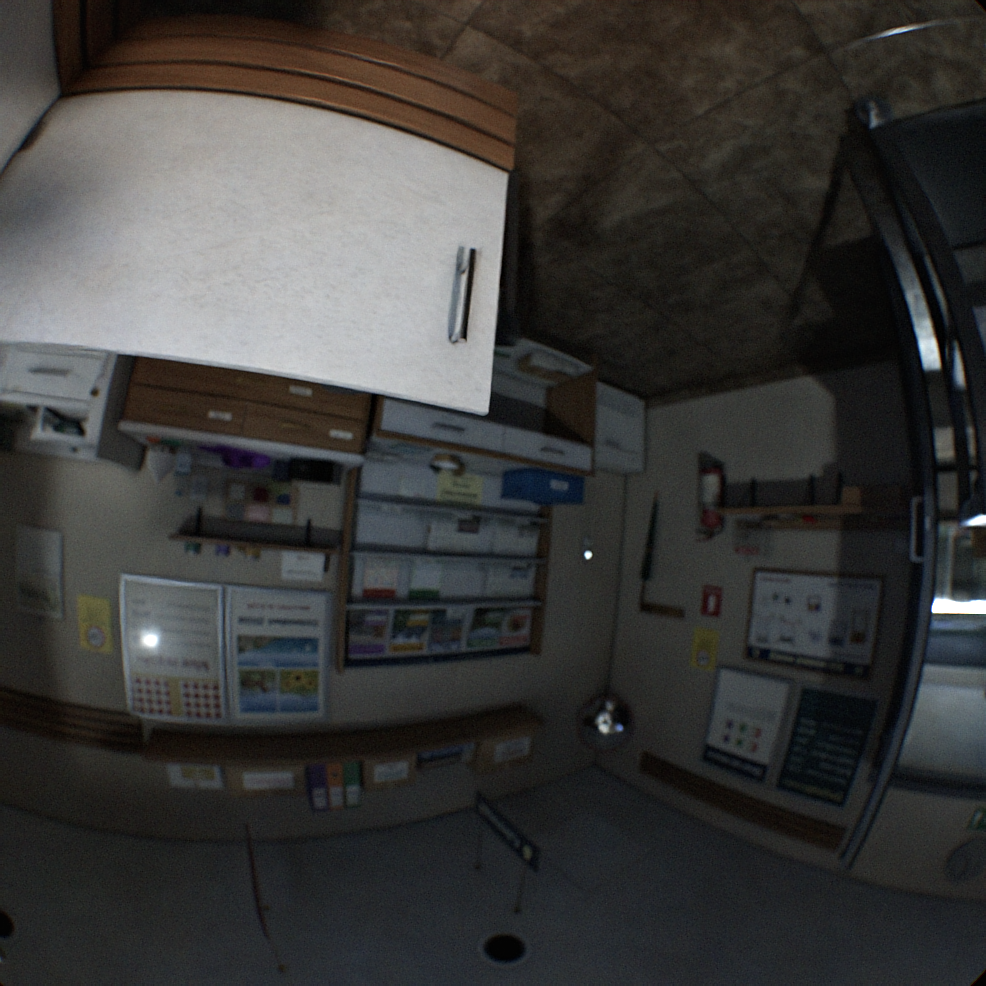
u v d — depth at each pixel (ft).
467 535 7.671
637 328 6.598
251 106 1.361
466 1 1.556
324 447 4.937
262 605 5.836
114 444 3.730
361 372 1.690
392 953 3.349
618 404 9.423
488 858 5.927
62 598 3.988
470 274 1.817
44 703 3.437
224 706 5.296
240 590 5.648
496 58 2.117
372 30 1.779
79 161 0.903
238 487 5.726
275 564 6.018
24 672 3.330
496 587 8.049
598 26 1.680
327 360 1.619
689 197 3.407
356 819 6.274
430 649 7.284
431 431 5.870
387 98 1.690
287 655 5.981
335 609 6.500
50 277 0.948
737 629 7.188
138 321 1.209
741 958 2.564
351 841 5.918
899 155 1.228
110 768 3.962
